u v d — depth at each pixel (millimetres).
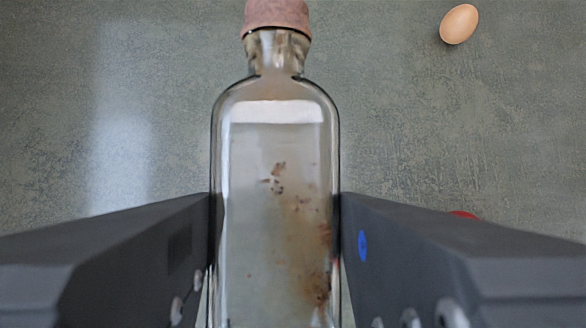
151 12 431
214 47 432
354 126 433
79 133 393
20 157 381
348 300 392
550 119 467
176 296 79
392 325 68
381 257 75
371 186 420
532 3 500
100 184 385
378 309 77
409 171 430
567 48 492
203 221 108
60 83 402
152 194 390
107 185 386
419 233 57
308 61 443
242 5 447
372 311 82
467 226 63
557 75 481
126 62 415
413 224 64
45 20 414
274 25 115
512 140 454
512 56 479
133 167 393
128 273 53
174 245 78
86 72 408
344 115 434
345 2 465
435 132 444
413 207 87
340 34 455
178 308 77
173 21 432
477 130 451
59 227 60
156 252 66
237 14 444
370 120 437
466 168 439
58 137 390
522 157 451
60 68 405
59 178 382
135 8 430
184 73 421
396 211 81
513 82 471
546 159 454
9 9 412
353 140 429
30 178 378
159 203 93
